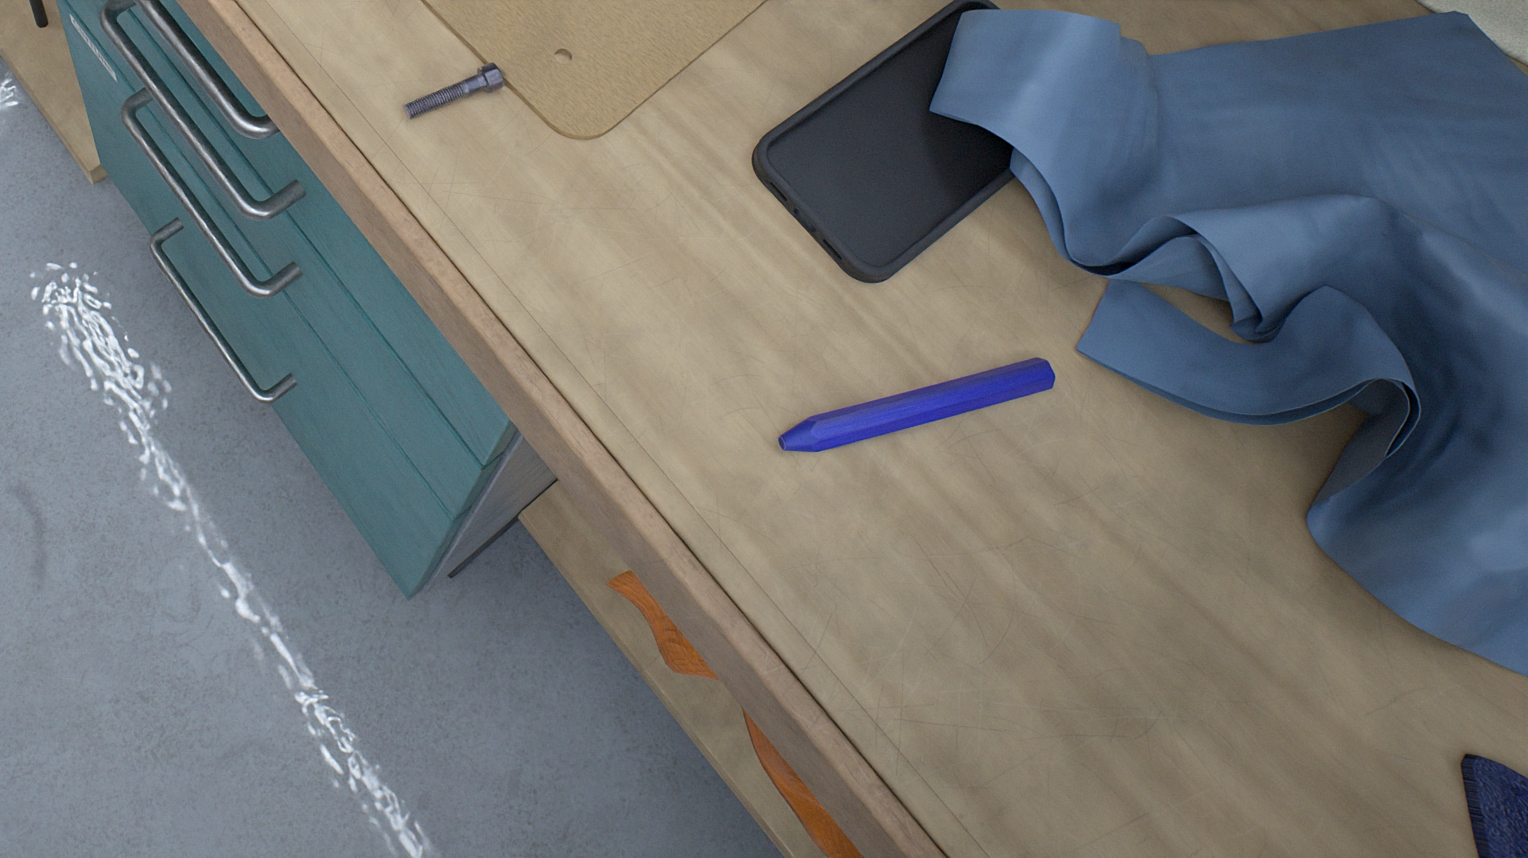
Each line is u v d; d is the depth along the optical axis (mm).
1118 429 520
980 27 573
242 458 1381
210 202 1038
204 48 810
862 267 543
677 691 1163
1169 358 529
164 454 1381
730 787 1140
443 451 824
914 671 472
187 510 1353
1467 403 474
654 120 589
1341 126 584
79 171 1551
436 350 725
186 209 922
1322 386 485
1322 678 475
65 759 1230
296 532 1344
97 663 1275
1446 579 459
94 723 1247
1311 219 481
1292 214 483
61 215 1521
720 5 619
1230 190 575
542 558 1338
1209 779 456
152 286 1478
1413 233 473
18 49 1592
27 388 1414
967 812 448
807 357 534
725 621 480
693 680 1168
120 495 1359
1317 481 511
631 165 577
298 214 826
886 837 448
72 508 1351
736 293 547
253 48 604
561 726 1257
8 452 1379
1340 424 524
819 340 538
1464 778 463
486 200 566
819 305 545
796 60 608
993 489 507
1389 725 469
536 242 556
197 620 1298
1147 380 521
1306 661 477
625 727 1257
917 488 507
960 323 543
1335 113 586
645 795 1226
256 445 1389
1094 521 501
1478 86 597
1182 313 544
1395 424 476
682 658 660
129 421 1398
